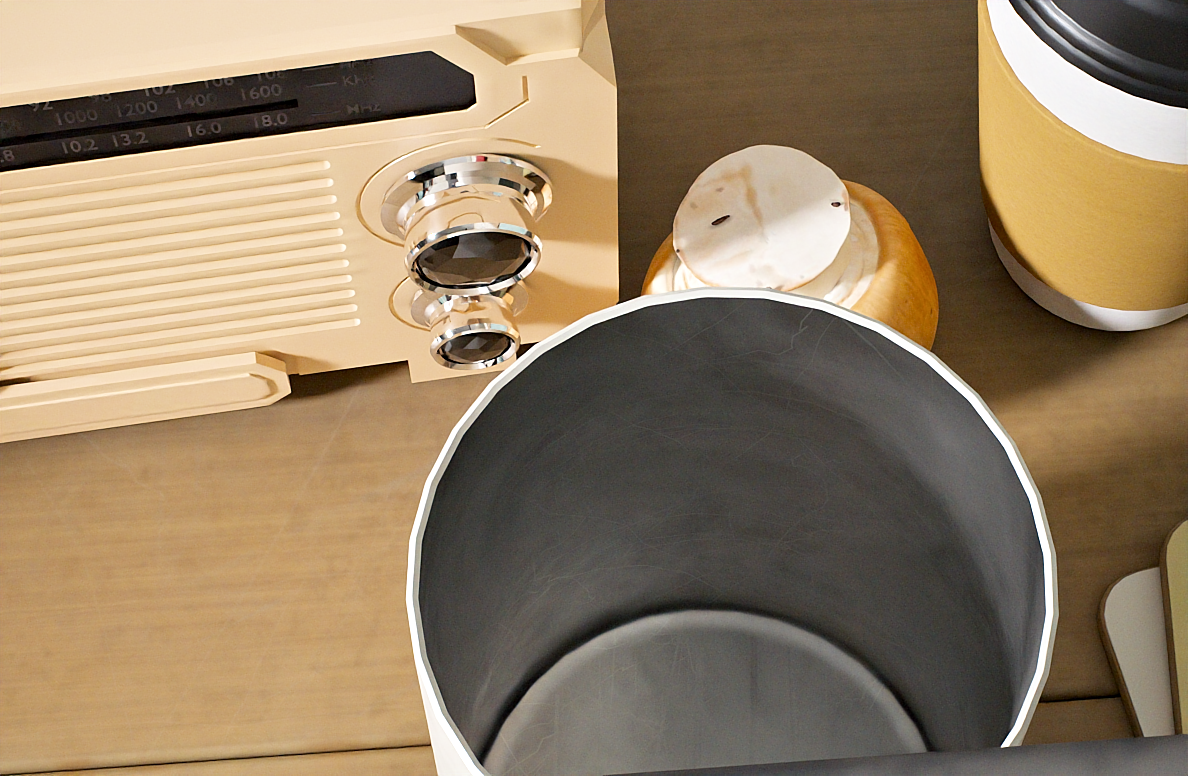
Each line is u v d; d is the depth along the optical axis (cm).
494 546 38.6
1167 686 44.6
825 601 43.7
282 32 37.8
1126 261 44.1
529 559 40.4
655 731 44.3
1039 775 18.9
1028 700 33.1
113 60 37.7
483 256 41.2
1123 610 45.1
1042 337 47.7
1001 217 45.9
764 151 45.2
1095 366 47.5
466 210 40.7
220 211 41.5
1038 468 46.7
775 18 50.6
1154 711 44.4
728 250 44.3
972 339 47.7
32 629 45.5
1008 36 40.9
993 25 41.7
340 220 42.0
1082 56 39.0
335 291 44.3
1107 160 41.0
